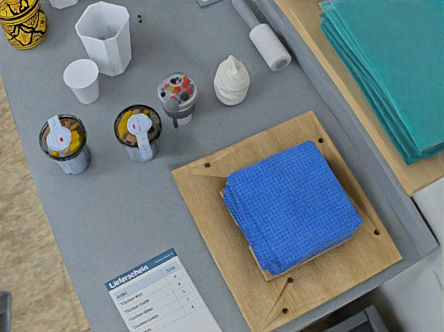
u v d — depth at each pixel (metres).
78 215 1.035
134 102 1.144
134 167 1.079
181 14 1.249
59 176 1.070
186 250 1.008
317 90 1.155
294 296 0.946
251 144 1.074
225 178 1.042
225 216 1.010
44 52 1.204
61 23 1.241
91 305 0.960
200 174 1.046
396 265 0.995
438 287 1.028
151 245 1.011
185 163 1.084
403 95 0.517
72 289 1.844
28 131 1.114
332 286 0.953
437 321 1.084
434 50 0.545
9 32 1.133
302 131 1.087
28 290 1.837
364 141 1.045
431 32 0.556
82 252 1.003
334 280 0.958
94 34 1.142
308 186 0.956
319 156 0.981
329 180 0.960
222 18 1.244
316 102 1.147
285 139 1.079
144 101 1.145
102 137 1.108
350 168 1.082
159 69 1.180
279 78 1.172
